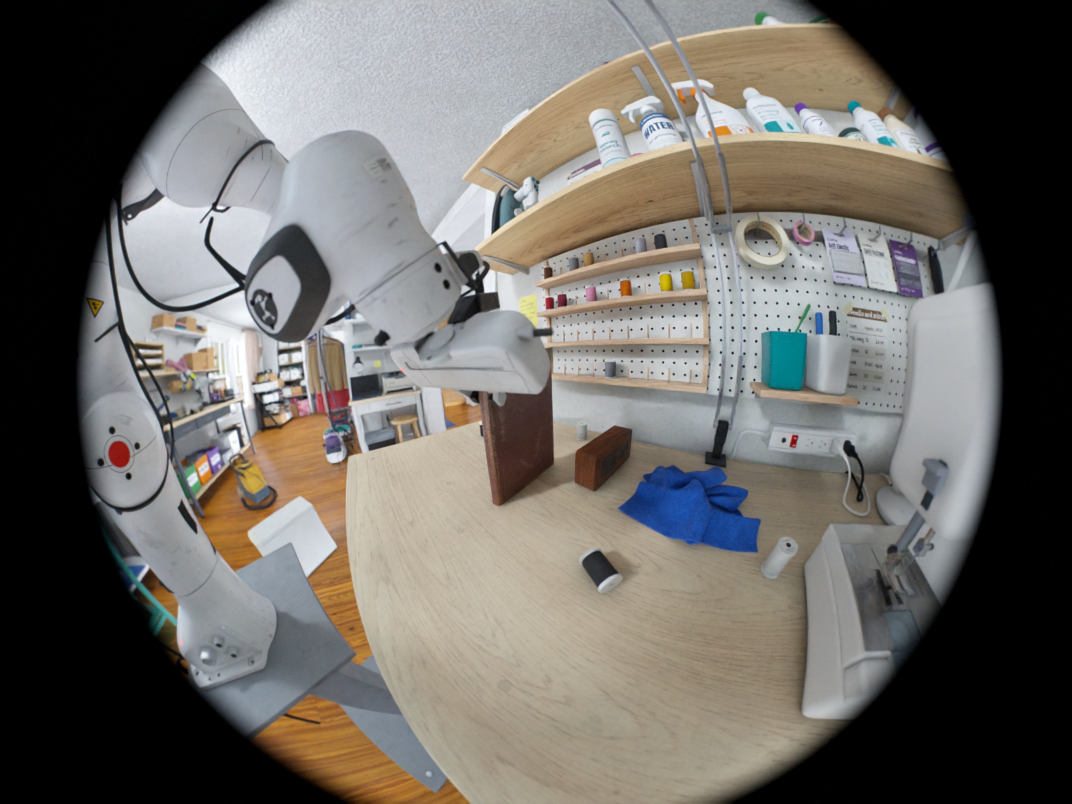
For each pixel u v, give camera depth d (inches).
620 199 11.79
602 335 20.03
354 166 2.04
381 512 9.28
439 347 7.20
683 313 14.30
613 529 8.84
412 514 9.72
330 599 12.62
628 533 8.38
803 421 8.04
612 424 21.46
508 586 5.97
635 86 5.68
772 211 6.66
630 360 18.35
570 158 18.04
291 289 2.66
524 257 23.28
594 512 10.32
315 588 12.68
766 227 6.92
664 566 5.92
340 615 10.74
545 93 13.13
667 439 17.30
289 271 2.39
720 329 12.37
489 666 2.46
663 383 14.71
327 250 2.95
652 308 16.11
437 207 42.00
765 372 9.11
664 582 5.14
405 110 11.10
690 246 11.10
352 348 63.65
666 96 5.70
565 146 15.91
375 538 7.20
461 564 6.90
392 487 11.98
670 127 5.81
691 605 3.64
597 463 11.82
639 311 16.99
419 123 14.97
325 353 74.79
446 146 22.47
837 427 5.31
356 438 90.54
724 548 5.48
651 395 18.09
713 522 7.02
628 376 17.36
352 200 2.51
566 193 11.66
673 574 5.37
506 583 6.12
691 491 8.31
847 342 3.44
